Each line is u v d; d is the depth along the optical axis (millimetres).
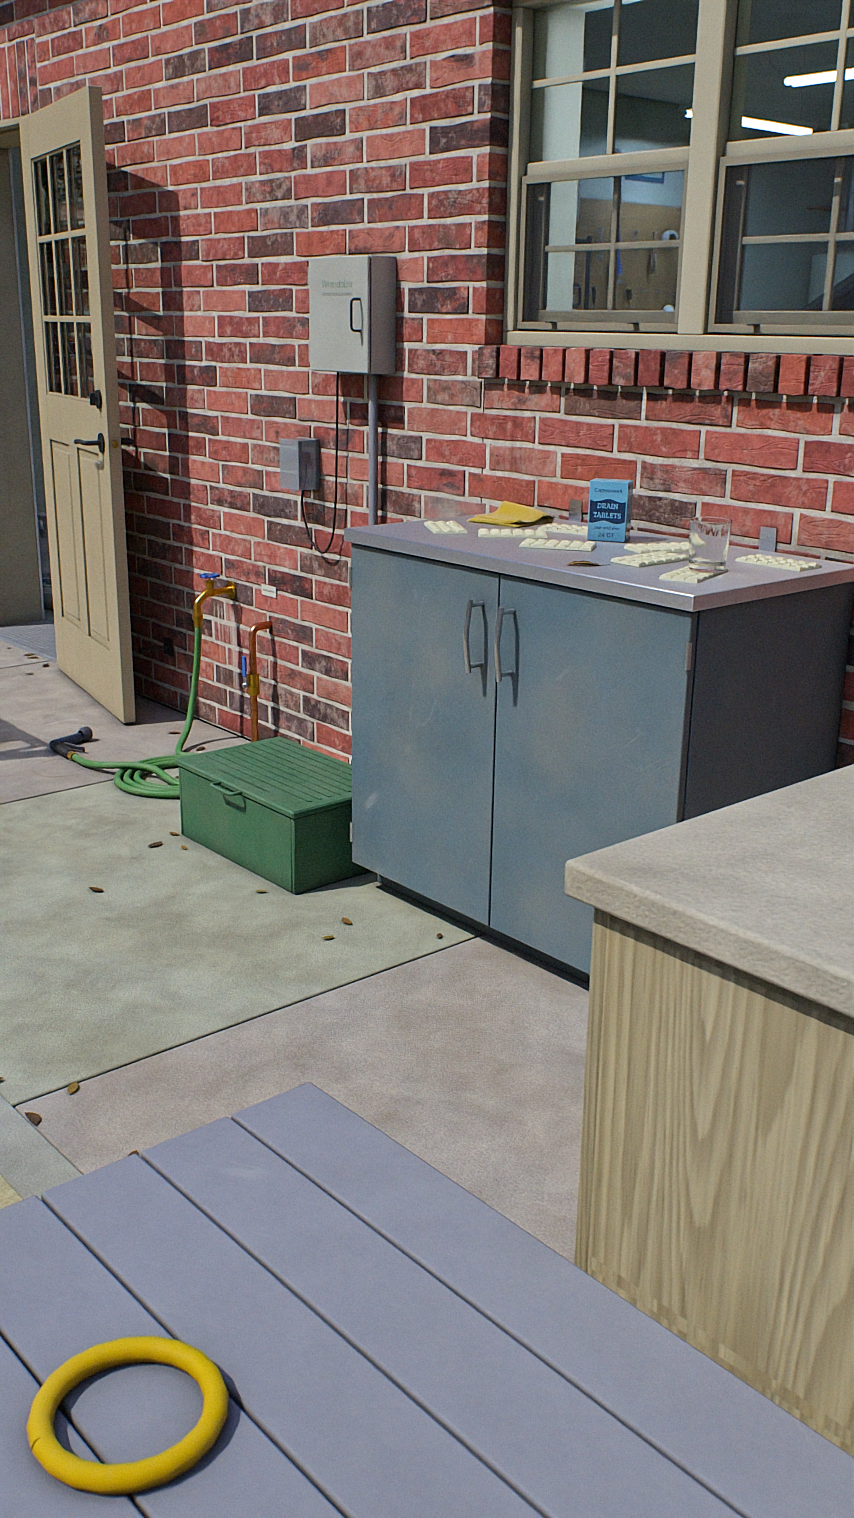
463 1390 1018
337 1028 2754
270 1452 960
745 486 2930
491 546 2923
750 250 2901
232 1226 1198
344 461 3963
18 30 4926
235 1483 934
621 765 2647
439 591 2958
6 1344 1058
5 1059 2623
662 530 3127
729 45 2854
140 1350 1033
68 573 5176
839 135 2713
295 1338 1067
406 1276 1139
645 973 1193
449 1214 1219
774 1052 1100
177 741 4615
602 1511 916
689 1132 1189
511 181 3352
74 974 2967
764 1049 1108
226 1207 1224
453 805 3059
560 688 2734
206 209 4255
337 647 4159
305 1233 1191
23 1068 2593
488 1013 2822
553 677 2743
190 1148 1310
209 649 4733
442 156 3435
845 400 2716
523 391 3371
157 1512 910
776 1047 1098
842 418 2724
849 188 2705
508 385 3406
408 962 3059
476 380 3493
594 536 3011
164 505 4780
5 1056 2634
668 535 3112
